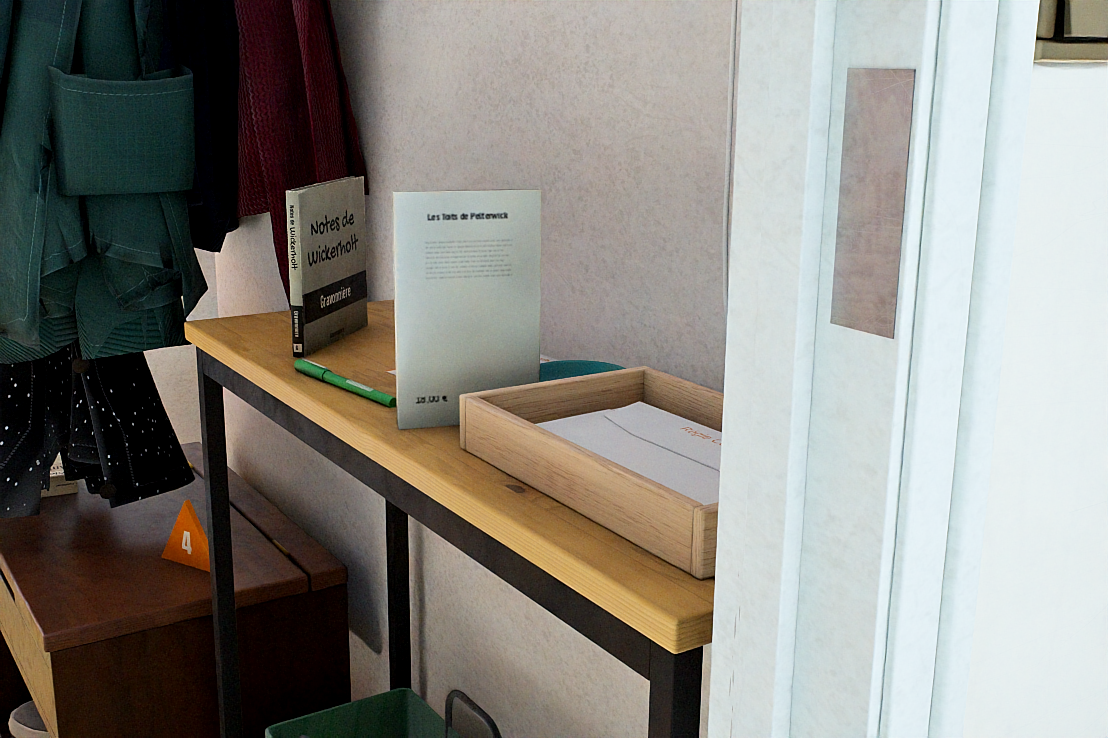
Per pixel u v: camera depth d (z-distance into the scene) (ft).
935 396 1.571
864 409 1.606
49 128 4.255
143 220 4.465
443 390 3.037
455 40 4.107
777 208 1.643
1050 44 1.528
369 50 4.665
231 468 6.788
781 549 1.723
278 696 5.034
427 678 4.951
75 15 4.217
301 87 4.773
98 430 5.107
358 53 4.750
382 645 5.300
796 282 1.631
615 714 3.805
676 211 3.242
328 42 4.611
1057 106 1.611
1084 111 1.644
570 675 4.004
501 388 2.915
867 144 1.542
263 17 4.580
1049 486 1.787
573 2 3.512
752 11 1.687
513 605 4.268
